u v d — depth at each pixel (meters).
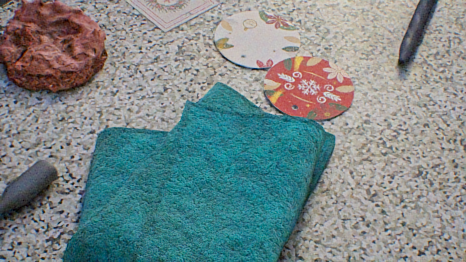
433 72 0.588
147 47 0.589
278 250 0.444
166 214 0.453
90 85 0.560
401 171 0.525
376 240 0.488
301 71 0.579
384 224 0.496
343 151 0.533
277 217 0.458
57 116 0.540
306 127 0.502
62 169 0.510
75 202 0.494
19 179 0.487
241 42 0.596
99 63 0.567
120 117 0.542
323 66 0.583
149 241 0.435
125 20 0.607
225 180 0.477
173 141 0.490
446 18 0.630
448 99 0.571
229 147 0.494
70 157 0.517
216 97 0.528
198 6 0.622
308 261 0.475
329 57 0.593
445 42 0.611
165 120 0.543
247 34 0.602
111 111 0.545
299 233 0.488
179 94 0.559
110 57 0.580
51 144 0.523
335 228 0.492
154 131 0.520
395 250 0.484
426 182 0.520
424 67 0.591
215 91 0.532
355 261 0.477
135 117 0.543
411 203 0.508
